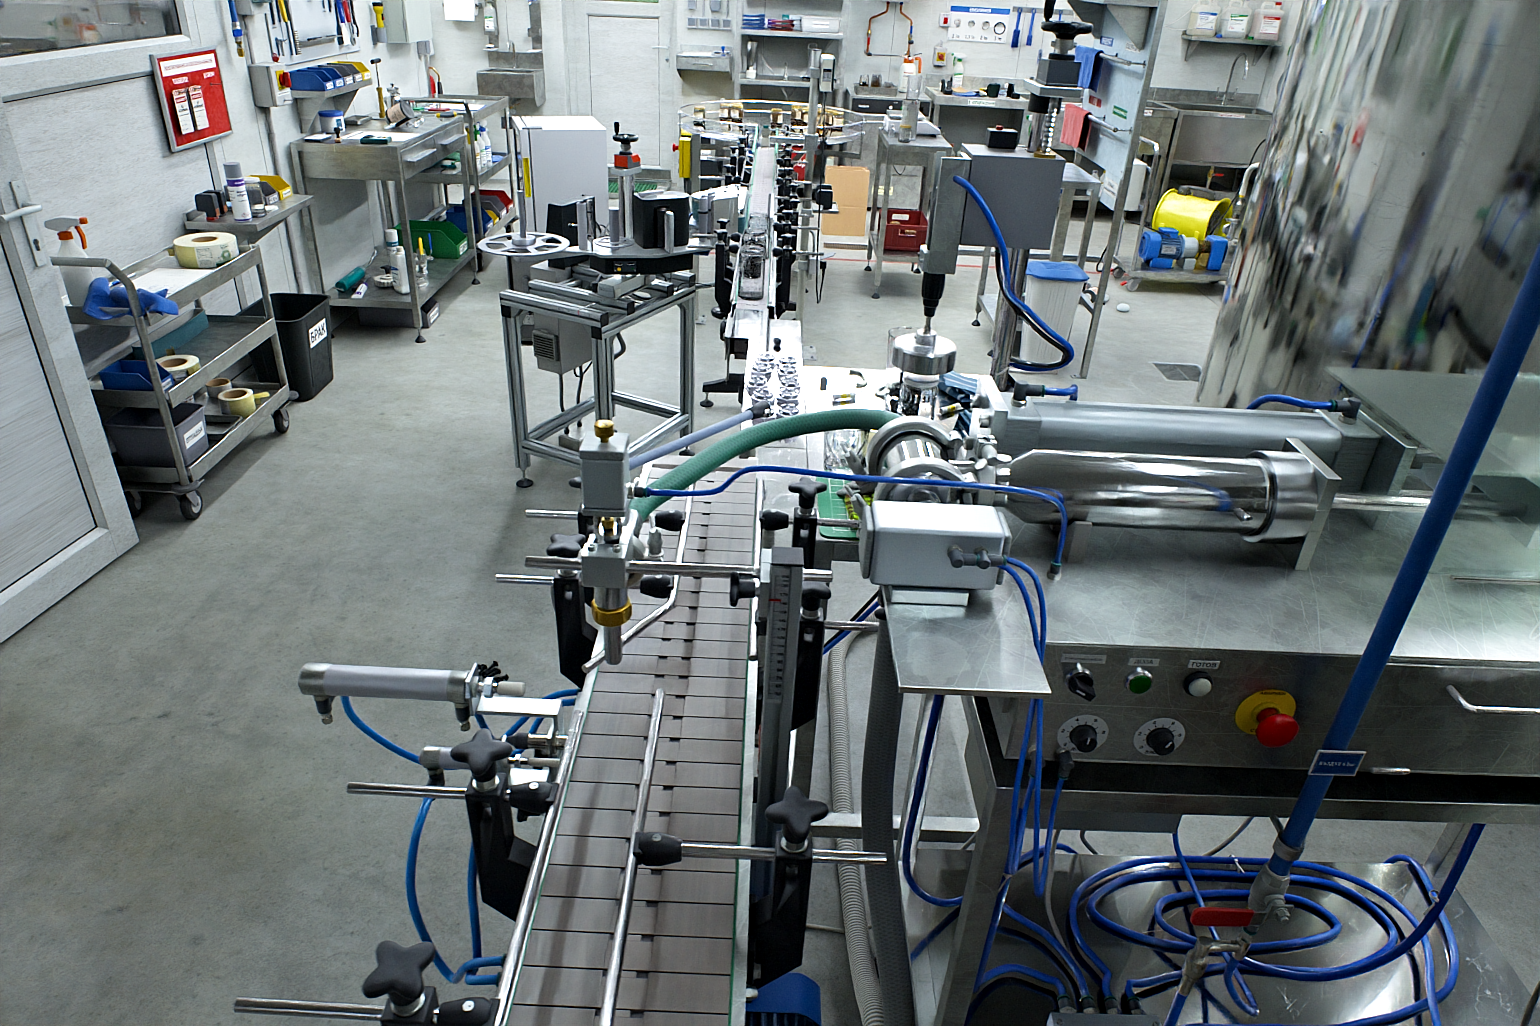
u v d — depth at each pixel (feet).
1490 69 5.334
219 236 10.615
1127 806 3.390
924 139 17.313
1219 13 23.833
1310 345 6.653
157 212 10.919
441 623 8.817
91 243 9.852
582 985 2.802
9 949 5.748
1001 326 5.826
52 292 8.311
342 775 7.143
